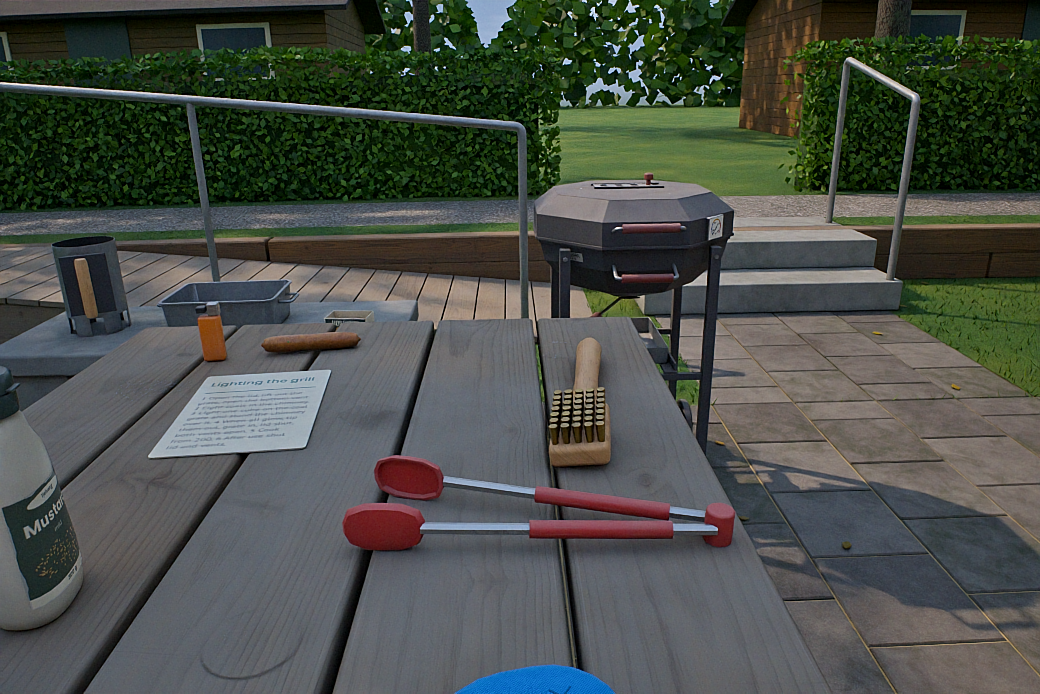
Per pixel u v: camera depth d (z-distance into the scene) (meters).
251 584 0.507
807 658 0.431
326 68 5.241
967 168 5.542
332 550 0.544
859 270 3.775
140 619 0.473
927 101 5.358
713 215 1.696
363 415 0.772
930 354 3.004
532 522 0.534
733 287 3.549
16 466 0.437
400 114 2.909
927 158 5.572
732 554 0.530
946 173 5.583
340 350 0.969
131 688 0.416
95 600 0.491
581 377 0.788
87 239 2.015
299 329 1.058
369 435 0.727
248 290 2.105
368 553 0.567
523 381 0.854
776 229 4.107
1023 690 1.317
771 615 0.467
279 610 0.481
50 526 0.462
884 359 2.957
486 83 5.266
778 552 1.744
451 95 5.284
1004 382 2.708
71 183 5.545
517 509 0.593
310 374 0.881
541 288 4.020
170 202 5.517
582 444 0.645
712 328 1.767
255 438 0.719
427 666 0.431
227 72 5.270
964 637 1.455
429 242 4.080
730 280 3.620
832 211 4.234
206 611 0.480
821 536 1.804
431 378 0.868
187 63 5.248
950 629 1.479
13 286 3.287
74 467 0.673
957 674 1.361
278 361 0.933
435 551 0.541
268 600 0.490
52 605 0.464
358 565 0.532
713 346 1.783
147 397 0.828
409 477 0.610
